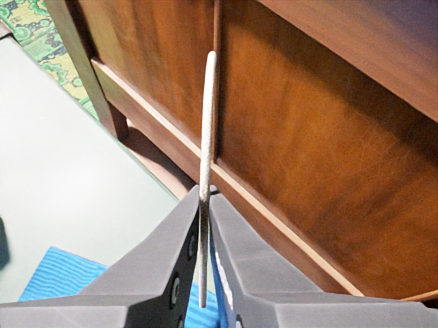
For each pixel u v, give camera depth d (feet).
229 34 0.920
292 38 0.771
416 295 1.101
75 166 0.847
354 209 1.035
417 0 0.508
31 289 0.703
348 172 0.940
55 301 0.184
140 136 2.781
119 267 0.254
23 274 0.730
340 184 1.003
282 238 1.527
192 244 0.327
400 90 0.626
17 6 3.324
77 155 0.860
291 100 0.914
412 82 0.599
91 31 1.646
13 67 0.970
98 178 0.836
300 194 1.214
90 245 0.764
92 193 0.818
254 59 0.914
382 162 0.823
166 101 1.542
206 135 0.381
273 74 0.898
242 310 0.239
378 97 0.709
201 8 0.934
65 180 0.829
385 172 0.837
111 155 0.865
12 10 3.297
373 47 0.608
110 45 1.587
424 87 0.589
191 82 1.253
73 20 1.627
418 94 0.605
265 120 1.067
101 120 2.612
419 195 0.806
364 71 0.654
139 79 1.604
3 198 0.800
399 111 0.695
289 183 1.220
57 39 3.167
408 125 0.701
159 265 0.259
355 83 0.728
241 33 0.883
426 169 0.742
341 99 0.785
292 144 1.046
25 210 0.791
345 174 0.956
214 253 0.349
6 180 0.820
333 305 0.169
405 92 0.621
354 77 0.720
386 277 1.162
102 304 0.168
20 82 0.948
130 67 1.587
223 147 1.424
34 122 0.895
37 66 0.977
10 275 0.727
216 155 1.534
